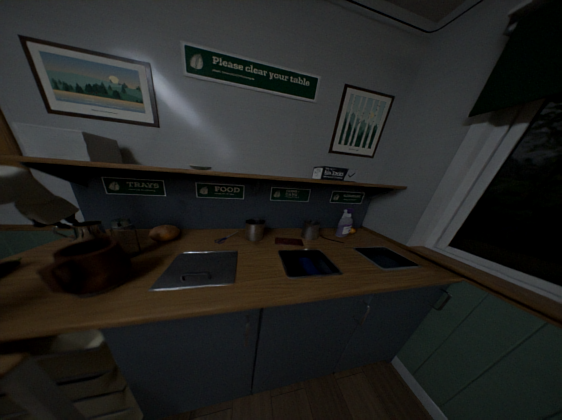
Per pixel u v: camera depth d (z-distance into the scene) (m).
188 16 0.564
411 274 0.590
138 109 0.634
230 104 0.697
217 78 0.647
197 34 0.587
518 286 0.501
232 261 0.571
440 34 0.722
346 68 0.735
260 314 0.484
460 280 0.592
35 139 0.469
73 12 0.508
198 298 0.403
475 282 0.569
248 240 0.770
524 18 0.465
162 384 0.490
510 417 0.484
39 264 0.483
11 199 0.353
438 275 0.597
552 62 0.417
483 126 0.570
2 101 0.553
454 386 0.611
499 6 0.551
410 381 0.765
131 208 0.758
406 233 0.827
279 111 0.748
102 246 0.429
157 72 0.606
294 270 0.984
